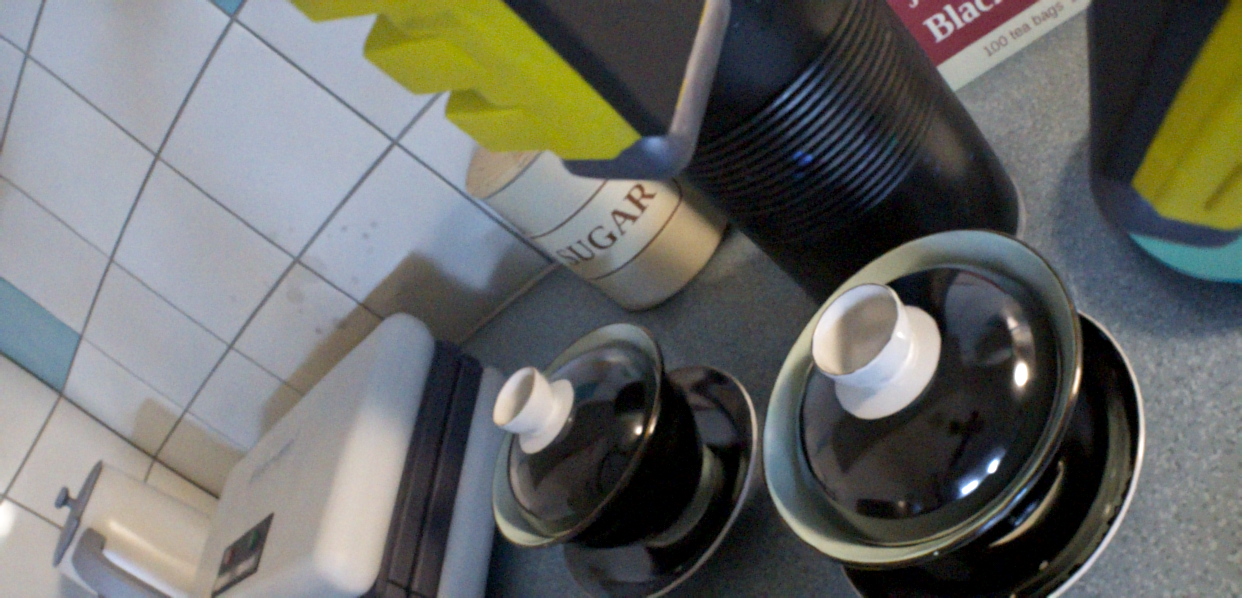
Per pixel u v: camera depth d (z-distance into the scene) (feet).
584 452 0.926
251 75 1.603
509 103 0.207
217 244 1.950
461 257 1.957
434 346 1.511
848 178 0.788
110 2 1.443
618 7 0.188
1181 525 0.568
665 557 1.046
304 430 1.521
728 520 0.938
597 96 0.200
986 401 0.552
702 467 1.029
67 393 2.488
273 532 1.333
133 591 1.665
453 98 0.223
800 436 0.692
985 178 0.862
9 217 1.888
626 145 0.218
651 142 0.216
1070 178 0.895
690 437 0.990
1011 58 1.100
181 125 1.688
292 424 1.630
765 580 0.938
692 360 1.320
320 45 1.560
